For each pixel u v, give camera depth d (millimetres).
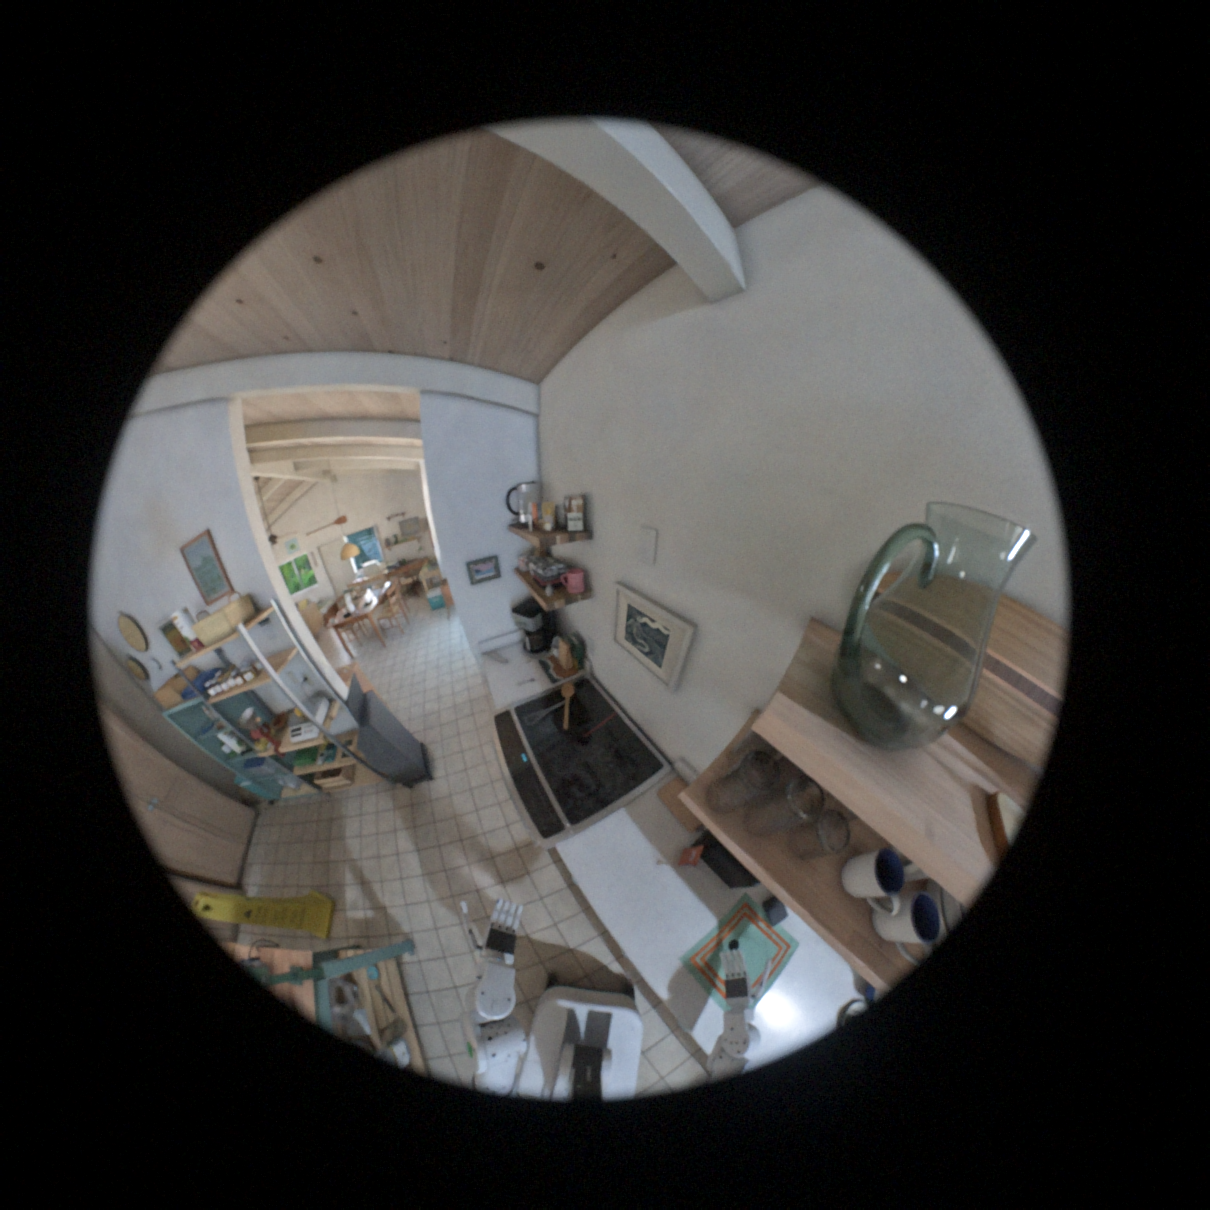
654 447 516
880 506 131
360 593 3296
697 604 573
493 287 231
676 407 398
